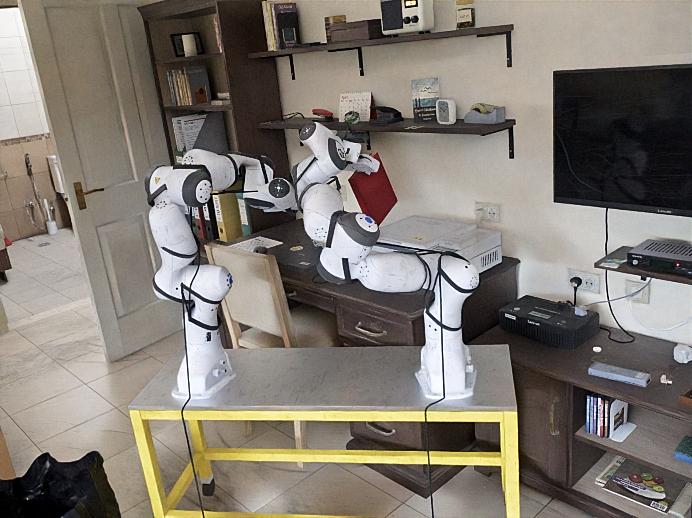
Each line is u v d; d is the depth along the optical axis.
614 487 2.181
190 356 2.071
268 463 2.711
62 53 3.346
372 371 2.067
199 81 3.613
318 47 2.774
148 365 3.721
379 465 2.556
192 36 3.486
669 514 2.068
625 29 2.048
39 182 7.037
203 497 2.544
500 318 2.408
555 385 2.133
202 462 2.461
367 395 1.930
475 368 1.997
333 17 2.801
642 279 2.235
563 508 2.280
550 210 2.434
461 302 1.868
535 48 2.290
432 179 2.816
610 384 1.998
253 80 3.264
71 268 5.748
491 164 2.569
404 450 2.437
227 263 2.573
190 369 2.043
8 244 6.772
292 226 3.417
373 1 2.769
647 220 2.175
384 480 2.528
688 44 1.930
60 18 3.315
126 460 2.840
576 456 2.219
